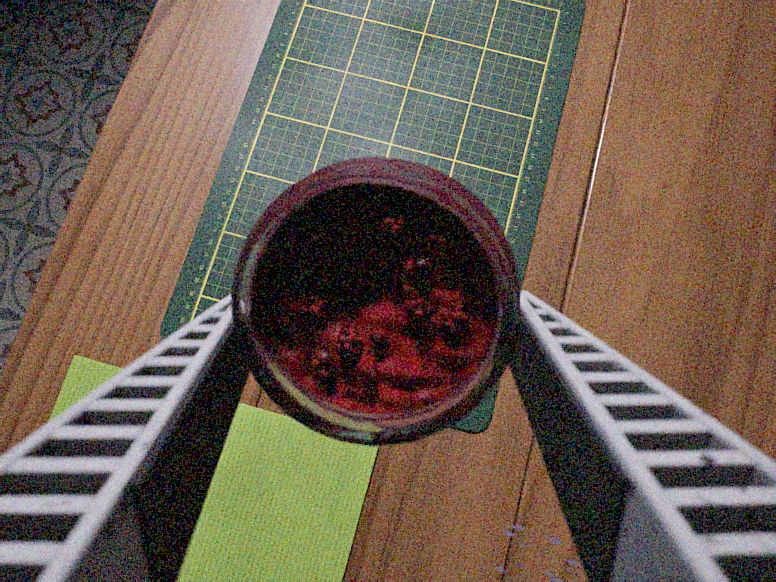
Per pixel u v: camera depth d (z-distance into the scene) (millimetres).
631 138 452
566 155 449
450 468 398
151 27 473
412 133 450
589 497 92
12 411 405
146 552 83
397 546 387
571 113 456
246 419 402
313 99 456
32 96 1411
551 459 113
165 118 455
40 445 87
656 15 476
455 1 476
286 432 400
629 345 417
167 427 93
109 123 454
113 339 417
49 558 65
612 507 83
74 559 65
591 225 436
